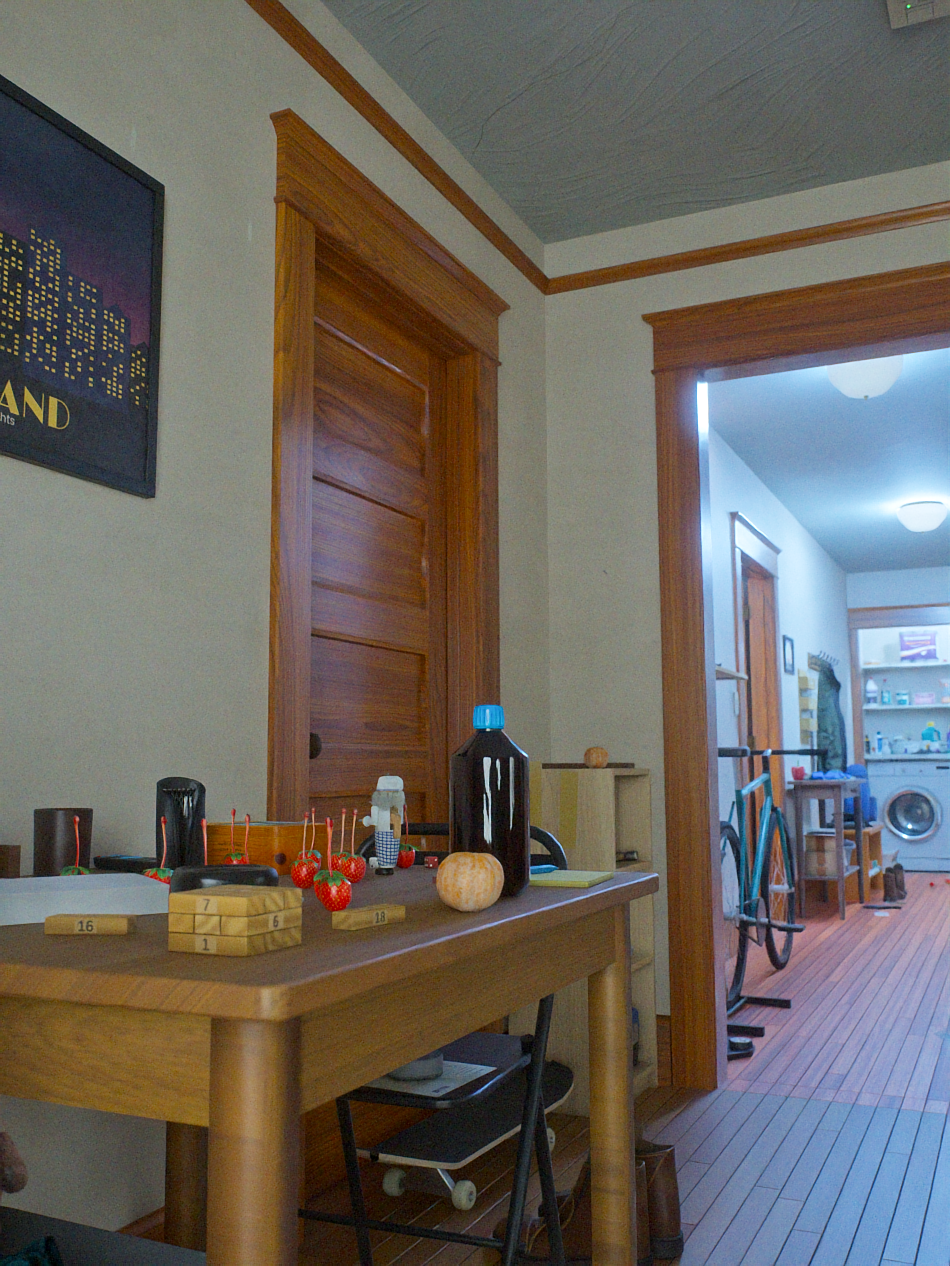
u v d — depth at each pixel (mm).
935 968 5093
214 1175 804
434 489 3066
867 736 10070
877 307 3215
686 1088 3204
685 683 3337
